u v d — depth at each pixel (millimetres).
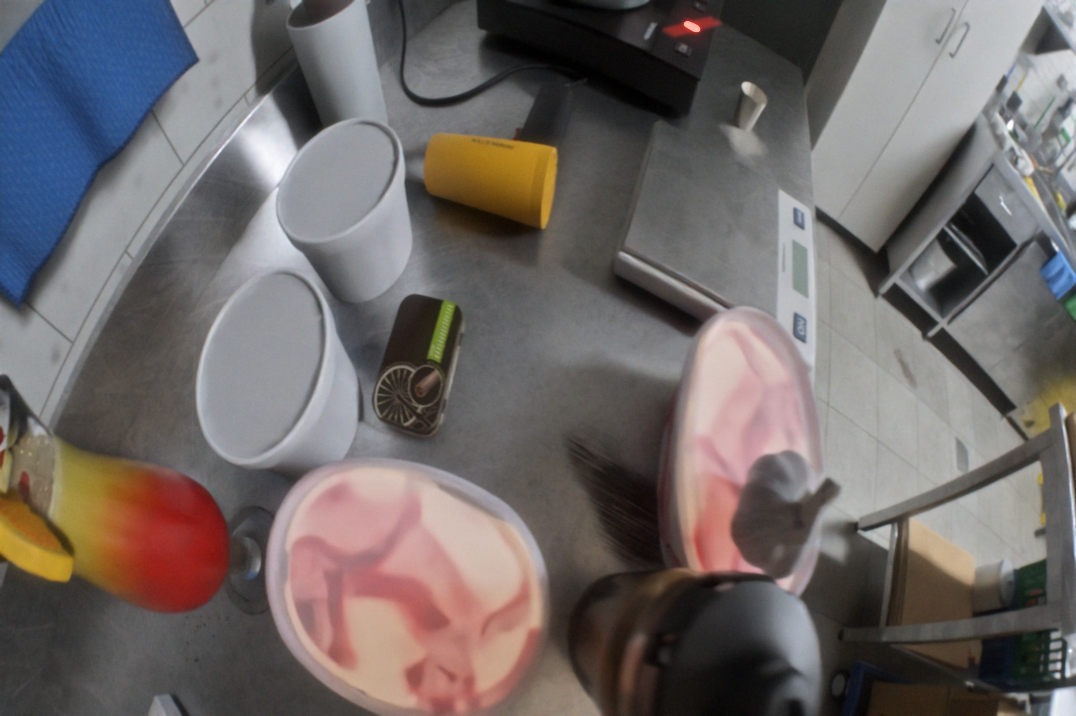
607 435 309
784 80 546
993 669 504
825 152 1364
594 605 190
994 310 940
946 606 683
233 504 278
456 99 473
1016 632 280
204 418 220
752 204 362
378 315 351
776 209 361
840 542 1037
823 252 1546
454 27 561
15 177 114
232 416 221
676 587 118
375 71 394
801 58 1512
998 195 725
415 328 321
